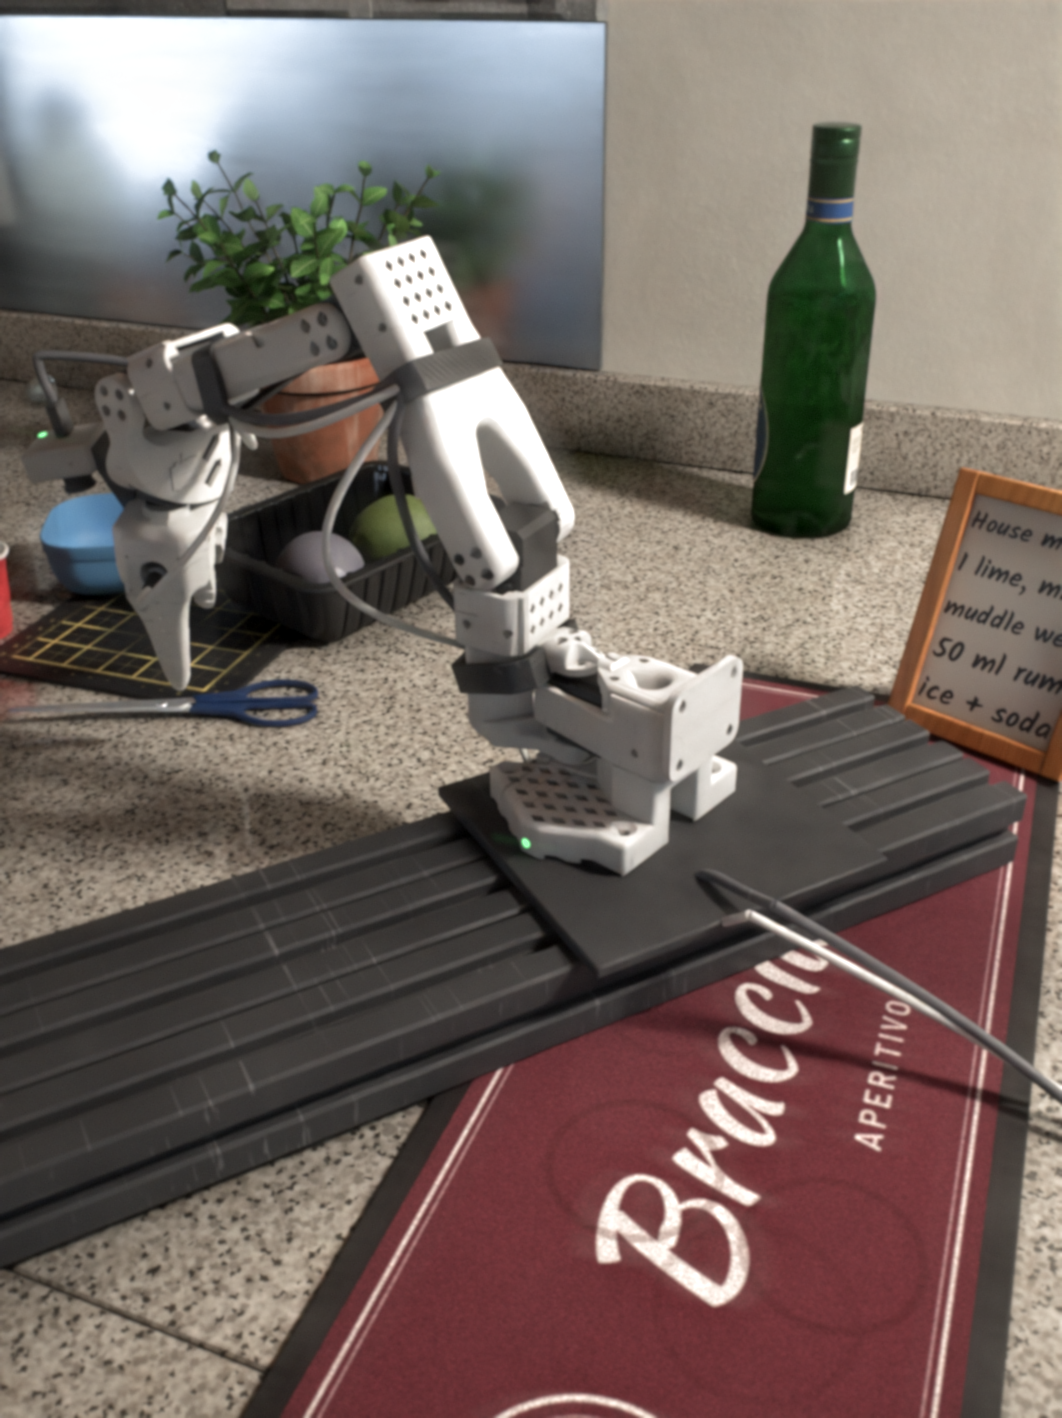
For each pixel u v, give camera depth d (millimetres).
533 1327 440
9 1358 436
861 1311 444
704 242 1074
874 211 1015
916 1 939
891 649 858
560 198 1093
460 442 553
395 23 1076
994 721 734
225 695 799
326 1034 501
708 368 1122
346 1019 518
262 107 1153
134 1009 520
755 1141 507
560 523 596
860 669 835
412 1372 426
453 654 857
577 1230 473
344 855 597
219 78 1155
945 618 748
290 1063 488
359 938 559
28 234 1307
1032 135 952
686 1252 464
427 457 549
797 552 991
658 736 554
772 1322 441
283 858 671
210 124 1179
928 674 756
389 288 540
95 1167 460
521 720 621
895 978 526
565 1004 548
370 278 536
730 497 1087
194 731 777
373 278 536
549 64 1046
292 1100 491
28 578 963
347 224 1075
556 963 534
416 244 559
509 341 1169
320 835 687
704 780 599
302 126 1147
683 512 1060
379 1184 496
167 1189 480
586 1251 465
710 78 1014
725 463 1135
